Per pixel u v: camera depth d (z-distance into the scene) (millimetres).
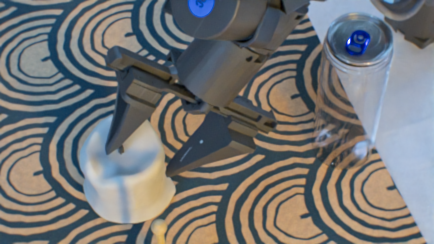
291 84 1070
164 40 1101
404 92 1068
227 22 800
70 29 1109
